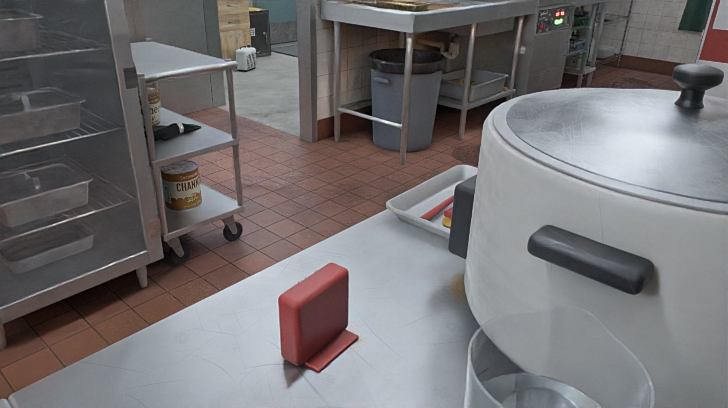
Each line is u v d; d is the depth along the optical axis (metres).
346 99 3.955
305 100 3.737
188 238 2.593
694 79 0.498
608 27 6.340
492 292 0.547
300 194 3.062
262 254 2.478
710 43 2.638
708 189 0.409
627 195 0.411
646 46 6.133
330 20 3.602
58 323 2.012
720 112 0.510
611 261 0.402
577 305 0.459
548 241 0.429
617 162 0.448
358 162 3.516
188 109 4.383
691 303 0.409
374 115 3.721
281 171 3.353
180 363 0.571
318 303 0.560
